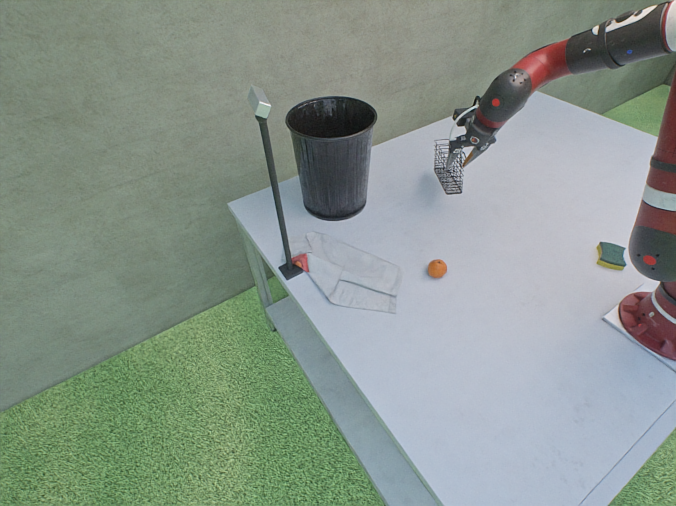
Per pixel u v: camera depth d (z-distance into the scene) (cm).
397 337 97.6
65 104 117.9
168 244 170.7
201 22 125.2
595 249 116.9
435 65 196.7
